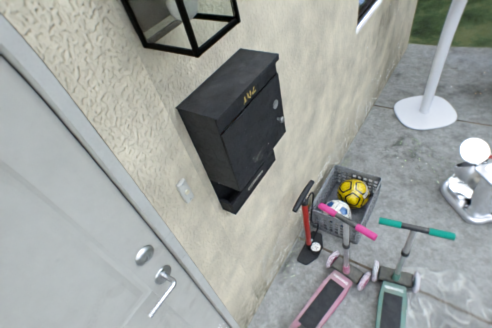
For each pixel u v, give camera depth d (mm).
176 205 942
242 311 1653
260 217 1493
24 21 513
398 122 2661
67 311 776
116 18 625
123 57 660
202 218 1079
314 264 1964
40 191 632
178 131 855
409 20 3016
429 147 2427
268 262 1770
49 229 673
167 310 1136
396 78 3060
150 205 851
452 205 2054
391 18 2432
